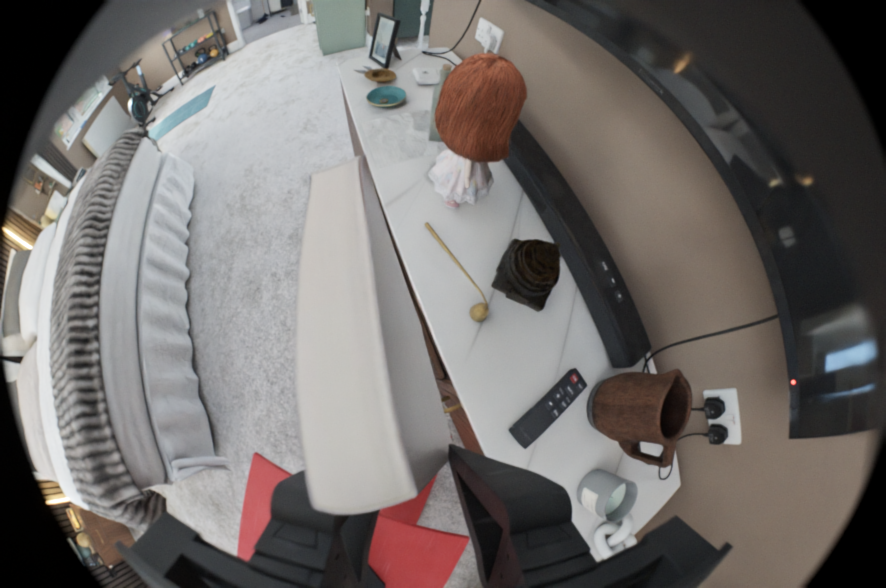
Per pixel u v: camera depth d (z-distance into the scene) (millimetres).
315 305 63
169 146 1169
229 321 984
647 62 189
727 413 295
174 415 580
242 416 878
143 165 574
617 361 429
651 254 439
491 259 477
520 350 438
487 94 231
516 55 511
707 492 322
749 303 245
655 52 169
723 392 308
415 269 449
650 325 492
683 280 379
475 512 81
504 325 446
